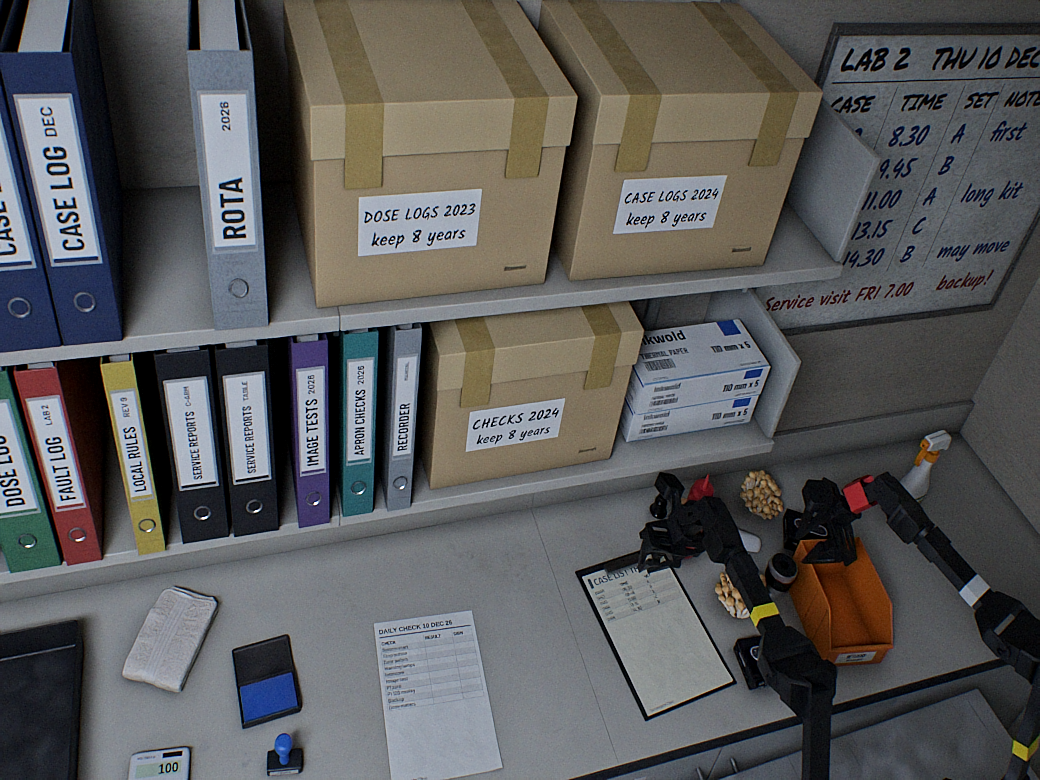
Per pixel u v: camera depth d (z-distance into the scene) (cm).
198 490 126.7
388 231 113.8
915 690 184.8
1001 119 174.4
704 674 177.0
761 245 135.7
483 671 171.2
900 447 230.3
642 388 151.3
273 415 151.7
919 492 207.0
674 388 153.6
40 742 150.8
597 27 125.8
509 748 161.7
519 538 194.0
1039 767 222.2
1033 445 215.9
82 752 151.0
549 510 200.4
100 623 167.3
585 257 127.0
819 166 143.5
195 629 166.1
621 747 164.8
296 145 122.0
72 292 102.7
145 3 115.8
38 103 89.4
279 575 179.5
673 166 122.1
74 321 104.9
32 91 88.6
